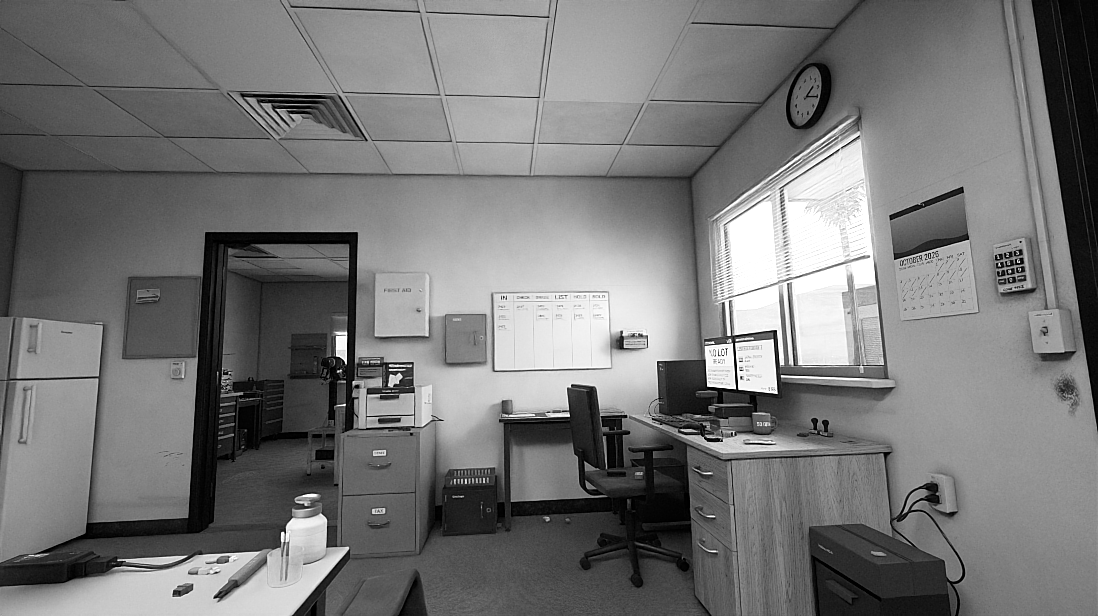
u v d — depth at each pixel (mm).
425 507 2967
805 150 2311
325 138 3035
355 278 3497
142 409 3275
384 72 2368
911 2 1736
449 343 3418
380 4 1925
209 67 2282
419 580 545
